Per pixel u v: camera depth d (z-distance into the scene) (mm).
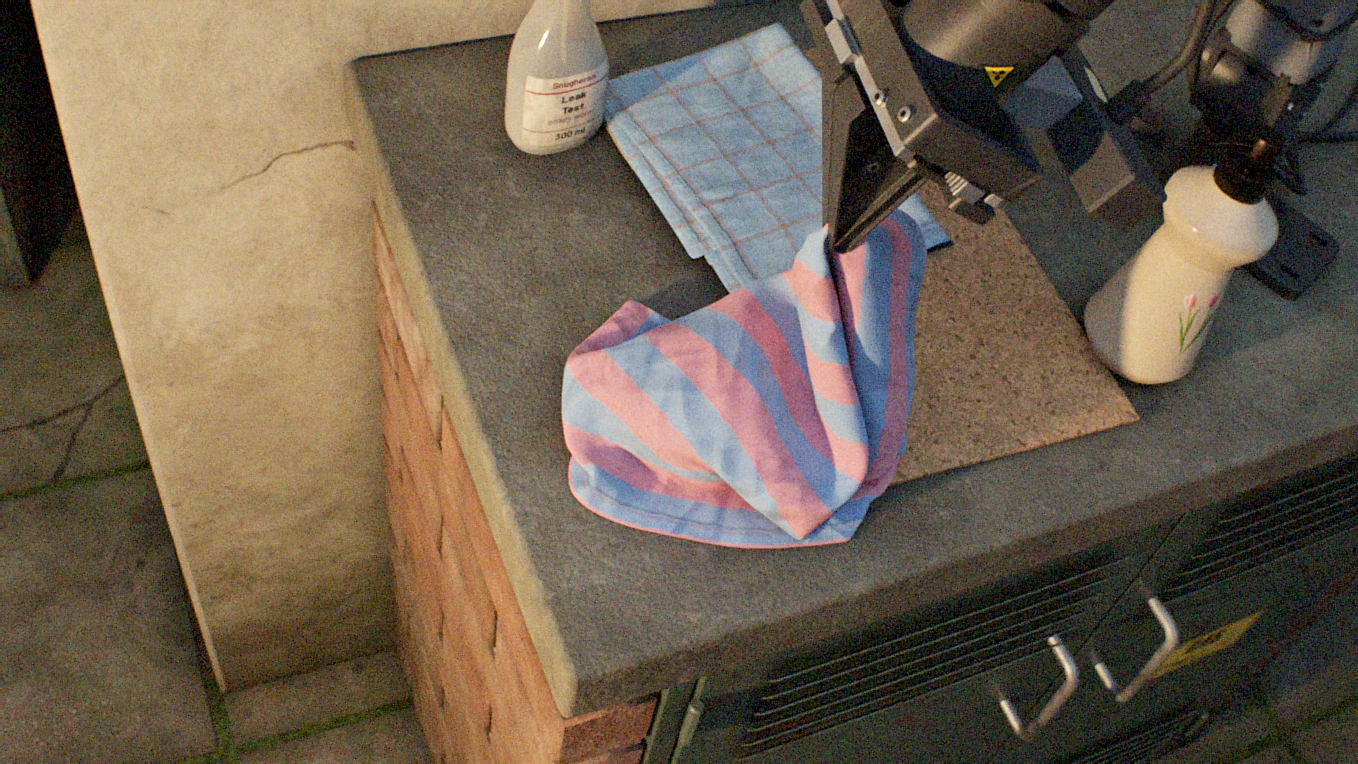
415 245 794
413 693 1457
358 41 888
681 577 678
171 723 1432
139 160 885
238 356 1070
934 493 736
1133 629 1052
